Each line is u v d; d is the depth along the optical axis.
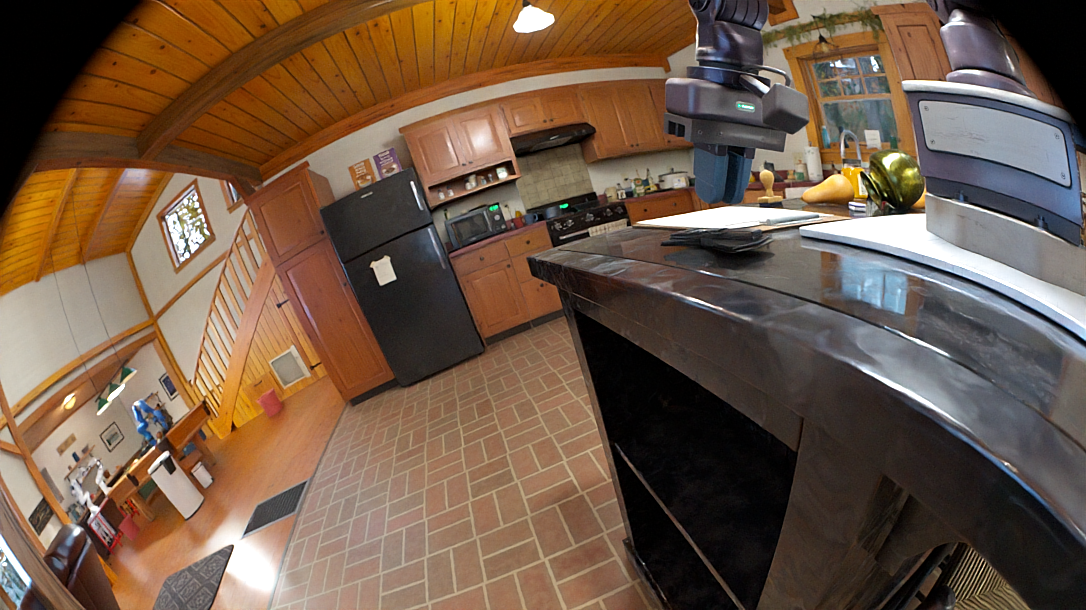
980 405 0.067
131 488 2.293
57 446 1.768
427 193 2.561
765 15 0.111
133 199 2.087
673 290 0.227
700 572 0.848
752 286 0.200
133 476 2.262
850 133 1.373
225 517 2.112
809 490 0.198
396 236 2.310
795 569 0.238
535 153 2.878
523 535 1.297
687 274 0.252
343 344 2.694
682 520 0.541
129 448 3.876
